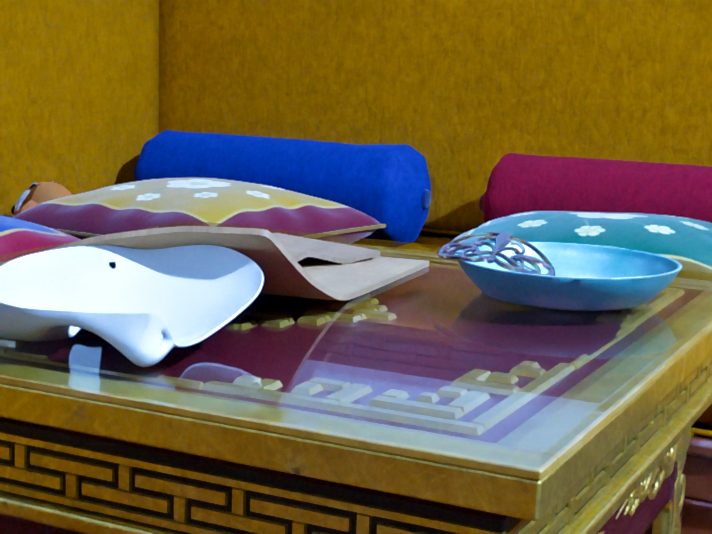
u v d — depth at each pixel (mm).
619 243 1515
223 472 609
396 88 2247
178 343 642
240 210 1750
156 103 2463
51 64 2177
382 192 2058
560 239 1542
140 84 2409
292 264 738
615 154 2090
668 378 710
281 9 2328
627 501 798
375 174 2073
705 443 1363
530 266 913
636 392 646
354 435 552
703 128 2022
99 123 2310
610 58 2072
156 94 2460
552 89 2122
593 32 2079
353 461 551
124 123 2377
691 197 1868
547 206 1951
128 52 2366
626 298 800
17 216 1861
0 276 720
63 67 2206
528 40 2129
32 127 2150
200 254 743
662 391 700
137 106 2408
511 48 2144
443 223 2246
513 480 519
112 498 639
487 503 526
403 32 2226
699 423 1392
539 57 2124
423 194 2105
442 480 534
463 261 830
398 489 543
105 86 2314
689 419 856
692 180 1884
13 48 2090
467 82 2187
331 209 1920
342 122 2303
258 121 2381
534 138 2147
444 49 2197
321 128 2323
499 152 2178
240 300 706
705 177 1882
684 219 1669
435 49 2204
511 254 914
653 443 787
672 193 1881
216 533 614
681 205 1869
